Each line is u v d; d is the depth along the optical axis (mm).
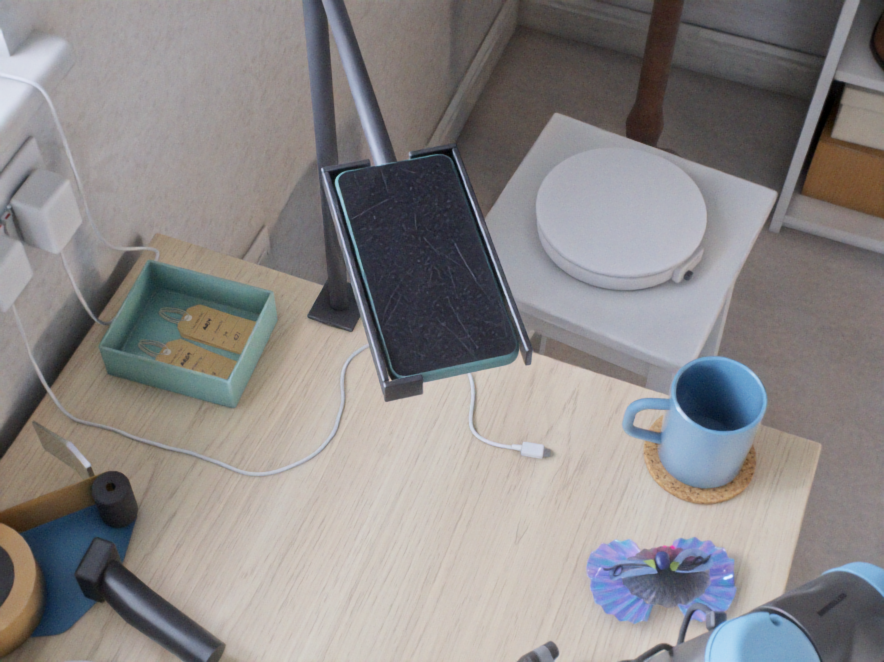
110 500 1105
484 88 2535
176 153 1385
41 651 1090
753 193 1627
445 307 721
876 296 2244
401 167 778
